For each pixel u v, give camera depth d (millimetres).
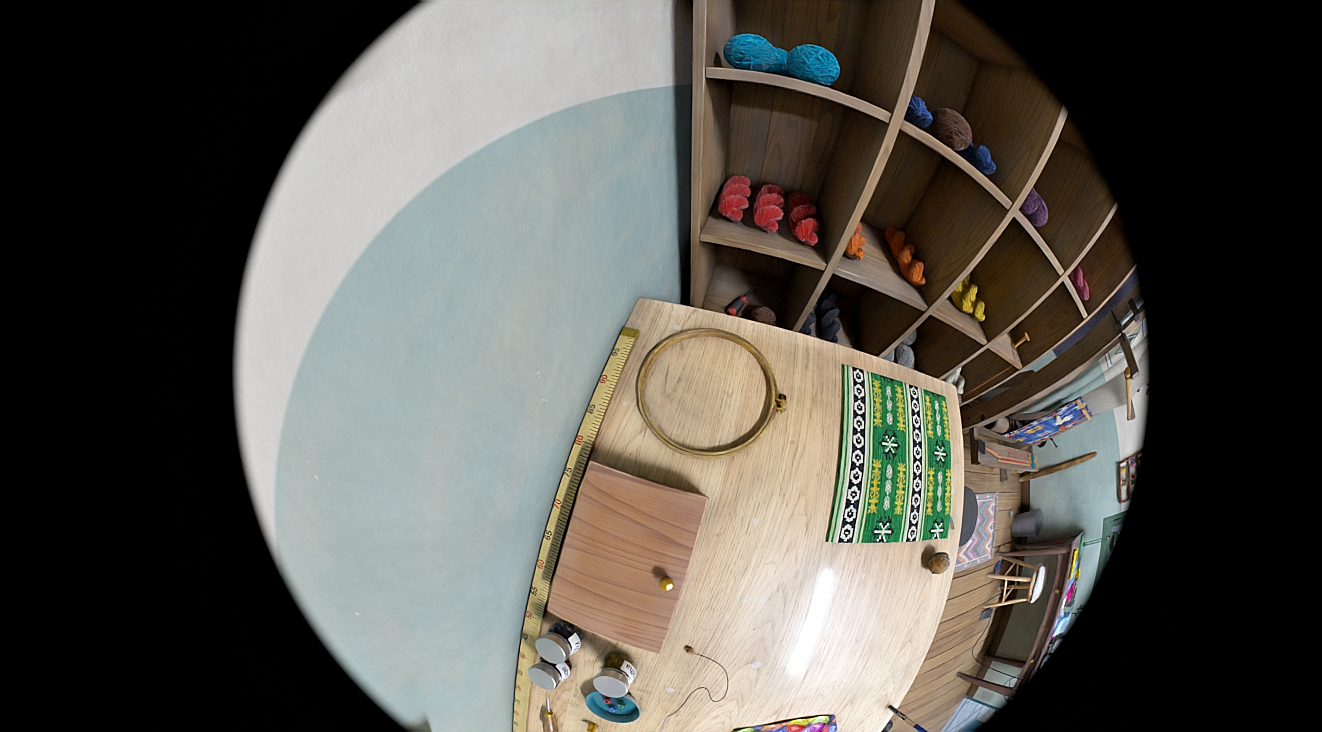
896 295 480
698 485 321
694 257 589
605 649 203
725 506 309
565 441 316
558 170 166
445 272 105
